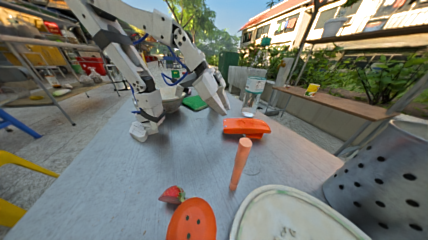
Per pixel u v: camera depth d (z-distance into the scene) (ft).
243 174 0.624
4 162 1.492
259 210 0.432
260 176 0.619
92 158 0.658
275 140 0.919
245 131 0.878
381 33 2.165
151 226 0.411
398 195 0.329
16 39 2.513
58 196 0.478
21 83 6.192
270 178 0.612
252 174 0.627
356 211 0.419
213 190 0.538
